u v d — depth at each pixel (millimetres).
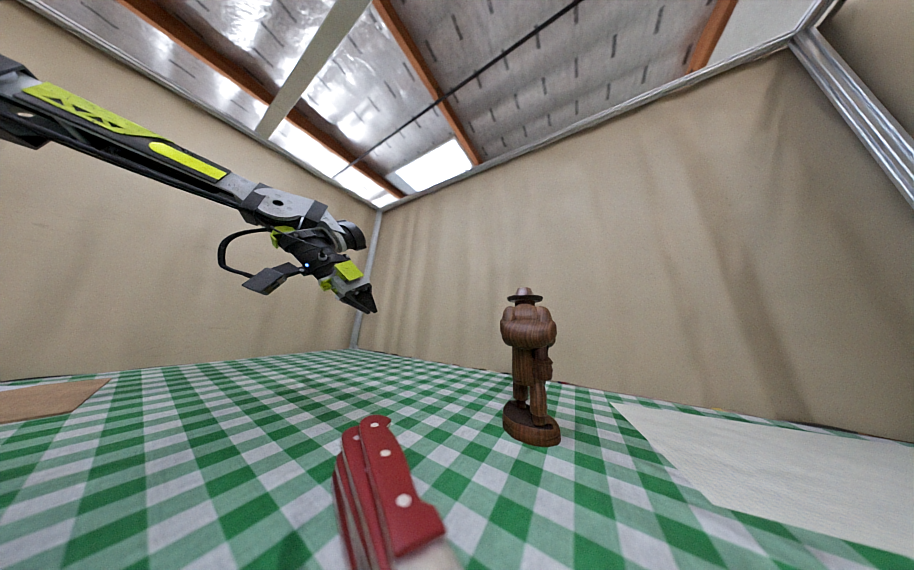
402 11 2298
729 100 424
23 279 353
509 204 655
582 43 2501
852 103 319
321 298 774
